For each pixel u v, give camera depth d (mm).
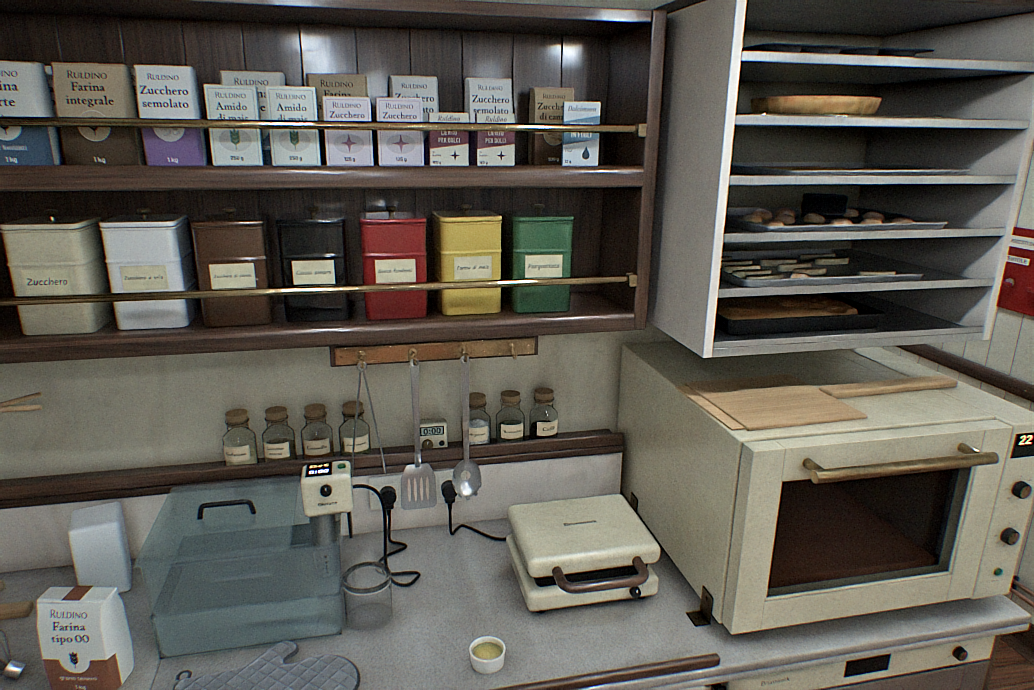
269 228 1486
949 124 1288
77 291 1273
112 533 1387
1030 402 2585
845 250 1795
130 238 1278
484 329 1414
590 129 1346
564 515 1488
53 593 1160
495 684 1208
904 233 1336
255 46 1380
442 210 1554
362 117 1308
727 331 1401
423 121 1405
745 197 1721
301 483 1311
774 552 1431
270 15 1283
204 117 1397
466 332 1407
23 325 1277
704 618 1372
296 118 1280
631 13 1303
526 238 1433
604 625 1354
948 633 1359
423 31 1439
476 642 1267
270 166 1244
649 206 1418
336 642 1301
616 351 1767
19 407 1251
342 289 1332
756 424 1256
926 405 1375
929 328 1424
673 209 1406
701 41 1257
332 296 1388
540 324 1437
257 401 1603
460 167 1314
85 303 1284
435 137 1353
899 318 1546
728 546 1280
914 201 1607
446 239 1404
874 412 1338
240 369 1573
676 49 1354
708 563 1355
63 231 1238
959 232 1363
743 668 1266
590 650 1289
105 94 1193
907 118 1266
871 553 1432
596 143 1431
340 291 1332
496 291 1464
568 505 1527
